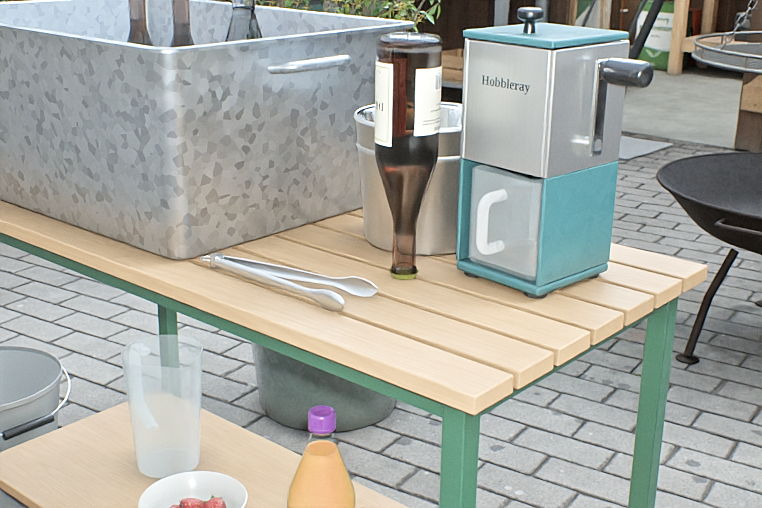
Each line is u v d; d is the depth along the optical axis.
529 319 1.006
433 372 0.887
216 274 1.115
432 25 5.791
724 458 2.078
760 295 2.965
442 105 1.275
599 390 2.359
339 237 1.247
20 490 1.550
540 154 1.007
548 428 2.181
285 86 1.190
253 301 1.040
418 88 1.021
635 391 2.357
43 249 1.285
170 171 1.107
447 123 1.275
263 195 1.215
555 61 0.973
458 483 0.905
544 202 1.017
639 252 1.210
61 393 2.303
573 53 0.989
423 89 1.023
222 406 2.254
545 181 1.010
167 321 1.828
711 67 7.334
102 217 1.219
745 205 2.738
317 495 1.152
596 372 2.451
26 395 1.943
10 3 1.497
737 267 3.209
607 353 2.559
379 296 1.059
